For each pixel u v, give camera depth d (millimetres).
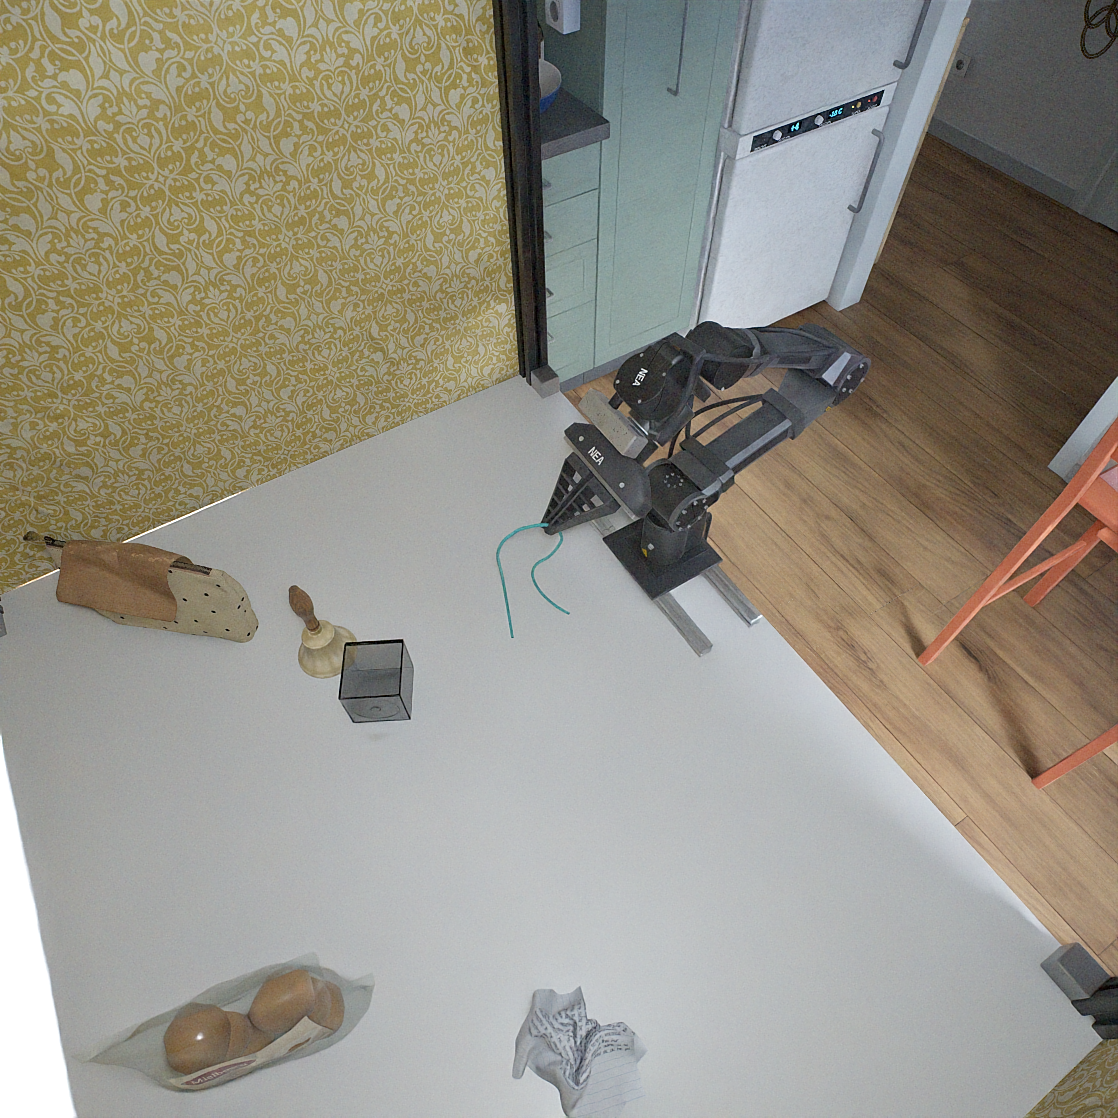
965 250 3014
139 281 898
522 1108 744
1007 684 1932
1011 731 1860
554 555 1127
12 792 933
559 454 1245
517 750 954
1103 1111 642
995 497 2285
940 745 1842
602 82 1766
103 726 982
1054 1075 753
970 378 2588
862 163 2350
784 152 2133
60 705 1000
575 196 1947
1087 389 2548
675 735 963
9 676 1025
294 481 1219
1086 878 1663
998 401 2521
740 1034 776
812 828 894
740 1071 758
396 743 962
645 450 837
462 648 1039
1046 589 1992
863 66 2063
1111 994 730
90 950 831
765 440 1001
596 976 809
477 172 1033
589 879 865
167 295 928
